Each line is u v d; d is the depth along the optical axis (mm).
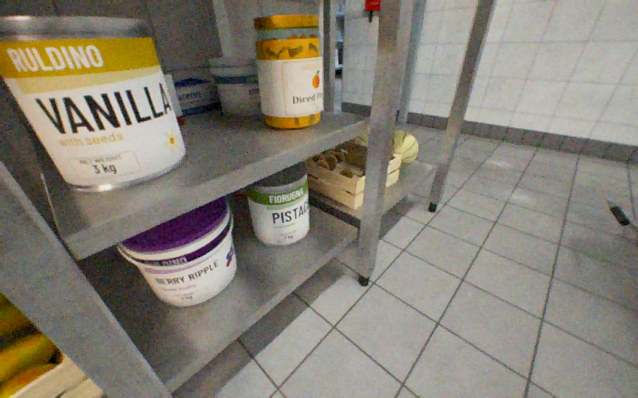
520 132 1741
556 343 643
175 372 417
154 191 315
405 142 924
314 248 649
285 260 618
